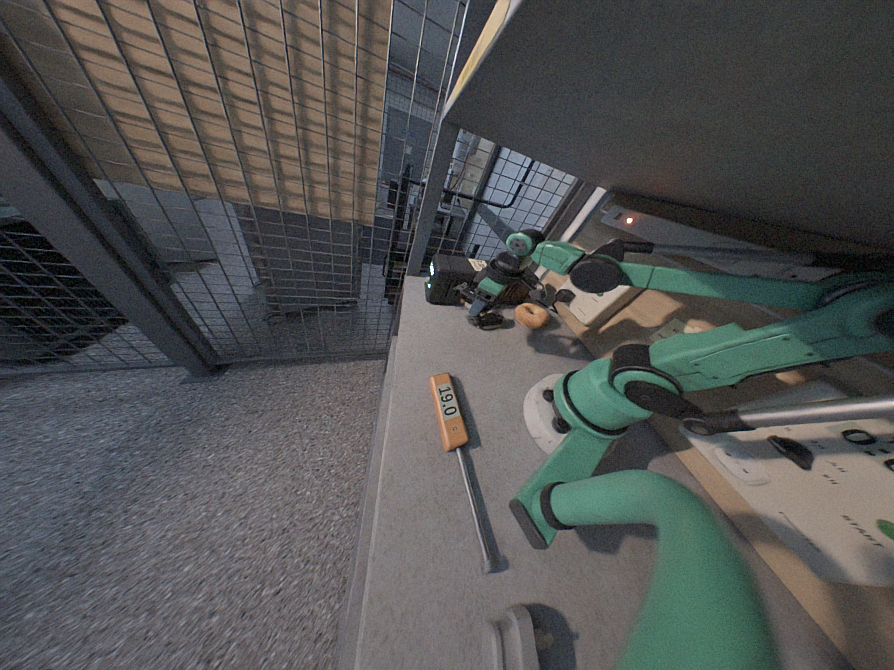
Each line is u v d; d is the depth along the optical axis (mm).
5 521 500
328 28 369
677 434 366
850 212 169
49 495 544
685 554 65
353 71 411
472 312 356
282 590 528
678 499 88
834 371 250
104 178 424
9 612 426
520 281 304
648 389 220
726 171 172
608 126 164
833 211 179
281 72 381
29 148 361
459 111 279
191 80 369
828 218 200
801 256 191
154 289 575
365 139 488
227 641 462
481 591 188
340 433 828
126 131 390
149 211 1082
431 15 2621
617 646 184
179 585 497
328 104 433
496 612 181
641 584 220
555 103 155
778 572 260
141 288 560
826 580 210
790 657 208
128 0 307
